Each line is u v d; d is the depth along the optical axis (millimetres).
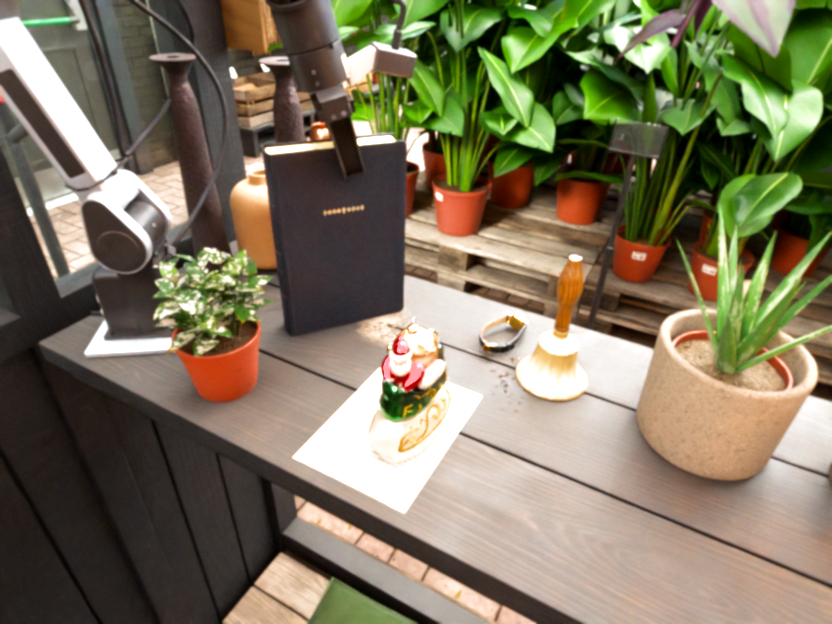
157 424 926
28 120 536
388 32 2054
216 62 788
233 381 575
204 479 1079
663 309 2306
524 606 430
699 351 542
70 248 2940
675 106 1918
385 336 699
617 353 681
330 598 1165
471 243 2458
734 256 530
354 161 597
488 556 447
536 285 2400
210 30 764
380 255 684
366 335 700
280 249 624
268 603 1271
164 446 956
